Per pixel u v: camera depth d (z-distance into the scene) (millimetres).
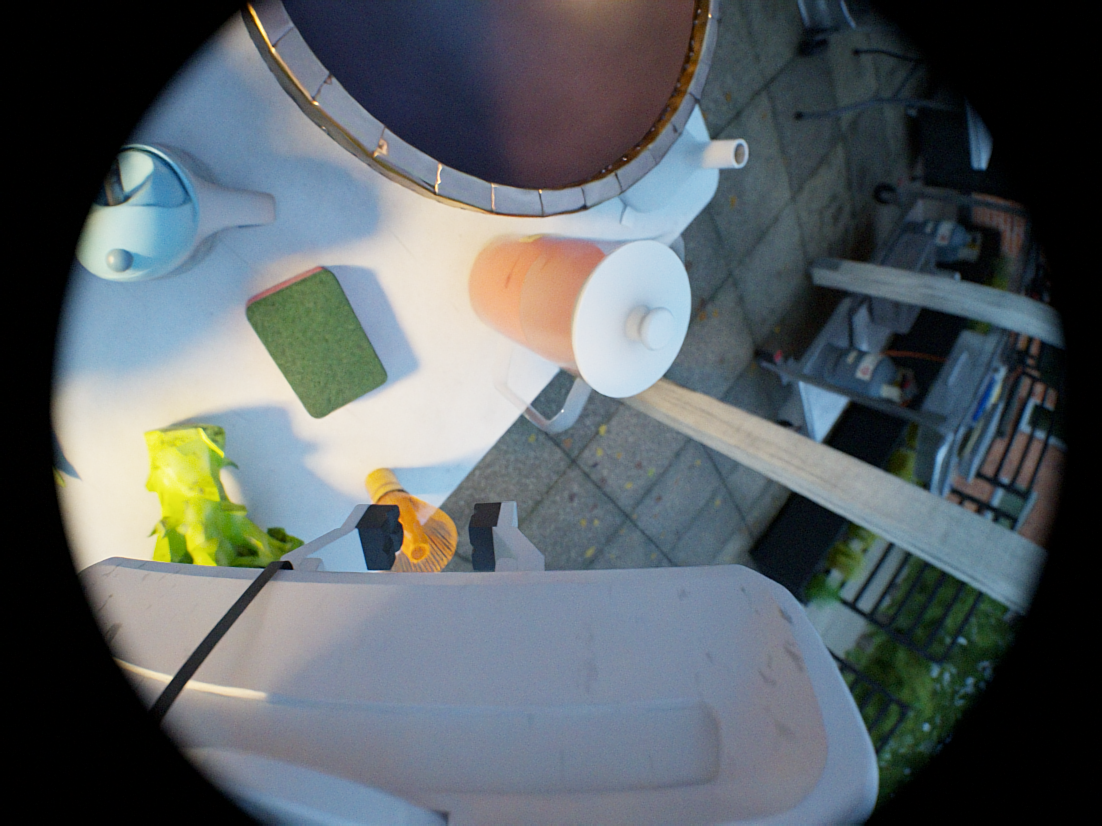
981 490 5795
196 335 282
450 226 359
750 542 2884
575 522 1756
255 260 288
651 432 1833
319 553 130
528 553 129
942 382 1536
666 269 281
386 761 68
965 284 1562
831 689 72
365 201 316
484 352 419
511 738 73
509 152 294
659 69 290
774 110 1586
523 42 308
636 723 76
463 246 371
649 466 1910
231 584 103
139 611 91
